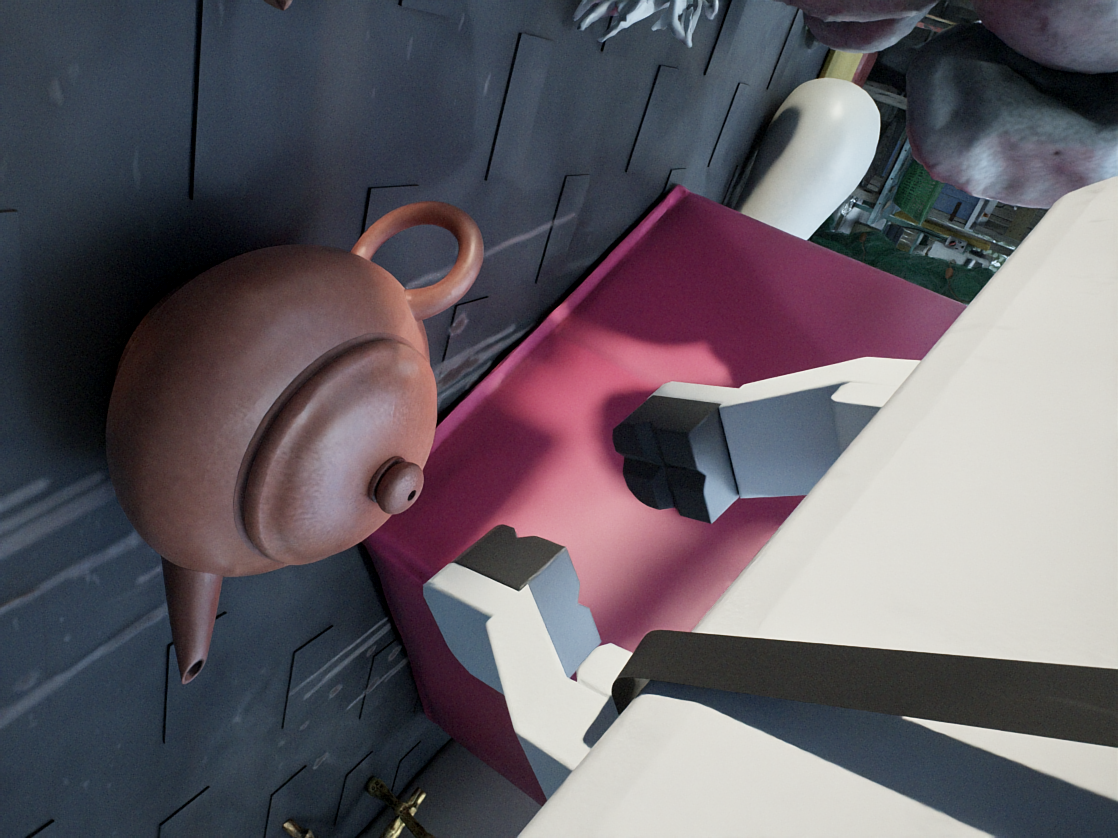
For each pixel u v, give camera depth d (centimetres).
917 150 28.5
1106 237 11.1
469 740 44.9
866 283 38.2
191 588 18.1
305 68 18.8
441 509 29.8
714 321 36.7
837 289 37.9
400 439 18.4
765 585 7.1
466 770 57.2
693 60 37.9
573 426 32.6
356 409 16.9
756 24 42.7
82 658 21.9
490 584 9.9
